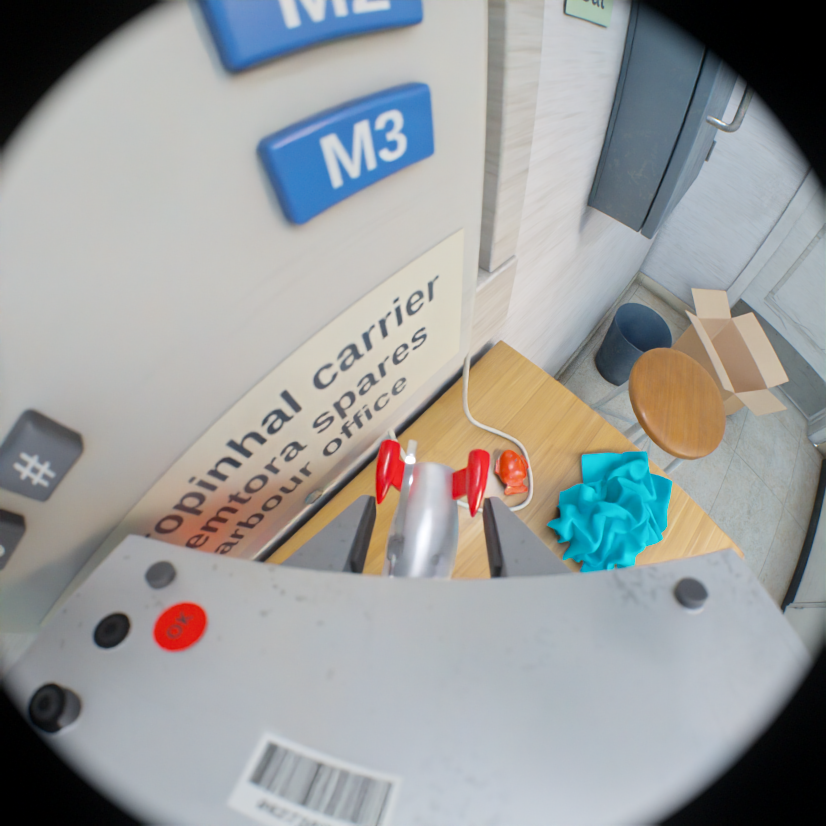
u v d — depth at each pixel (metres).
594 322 1.271
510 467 0.347
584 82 0.186
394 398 0.126
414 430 0.399
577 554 0.309
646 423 0.646
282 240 0.051
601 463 0.347
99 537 0.057
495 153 0.169
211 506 0.084
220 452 0.074
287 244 0.053
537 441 0.374
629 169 0.288
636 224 0.338
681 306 1.419
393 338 0.098
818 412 0.989
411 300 0.091
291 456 0.100
